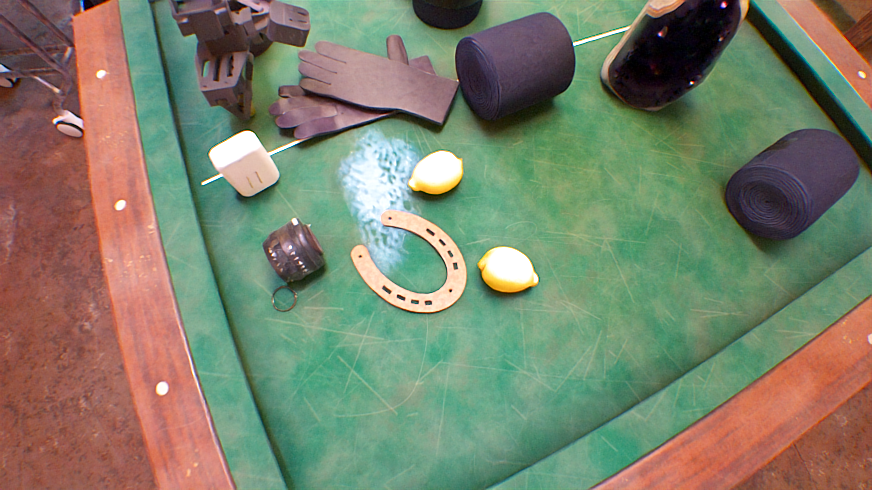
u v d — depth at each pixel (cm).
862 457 106.9
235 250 47.4
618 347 44.3
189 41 57.1
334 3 59.0
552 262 47.1
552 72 44.7
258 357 43.9
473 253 47.4
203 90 38.4
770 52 57.7
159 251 43.1
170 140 47.5
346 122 51.3
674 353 44.0
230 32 38.6
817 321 41.1
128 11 54.4
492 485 40.2
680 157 51.5
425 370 43.7
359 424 42.0
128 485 105.6
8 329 118.2
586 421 42.0
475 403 42.7
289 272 41.5
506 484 36.9
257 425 38.3
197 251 43.4
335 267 46.9
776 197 41.8
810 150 40.0
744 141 52.5
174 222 44.3
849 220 49.1
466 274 46.7
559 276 46.7
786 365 39.5
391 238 47.9
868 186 50.8
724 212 49.2
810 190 38.1
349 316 45.3
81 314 120.0
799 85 55.9
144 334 40.5
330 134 51.9
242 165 42.4
